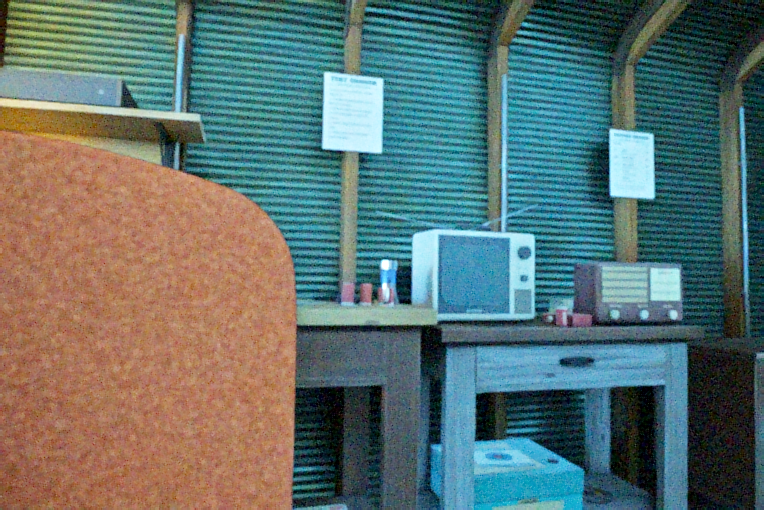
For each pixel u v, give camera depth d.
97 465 0.988
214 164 1.927
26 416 0.944
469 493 1.501
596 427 2.047
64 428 0.969
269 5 1.980
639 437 2.314
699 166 2.476
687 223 2.437
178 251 1.066
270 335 1.135
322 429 1.978
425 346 1.756
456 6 2.110
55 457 0.960
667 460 1.673
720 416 1.761
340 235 2.016
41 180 0.972
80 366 0.985
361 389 1.826
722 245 2.482
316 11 2.024
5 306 0.940
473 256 1.662
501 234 1.706
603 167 2.340
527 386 1.563
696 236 2.450
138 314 1.030
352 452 1.807
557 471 1.613
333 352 1.274
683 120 2.468
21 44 1.790
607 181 2.344
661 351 1.685
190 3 1.845
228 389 1.094
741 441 1.680
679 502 1.677
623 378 1.645
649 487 2.296
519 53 2.258
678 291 1.710
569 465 1.669
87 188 1.003
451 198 2.155
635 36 2.219
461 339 1.477
